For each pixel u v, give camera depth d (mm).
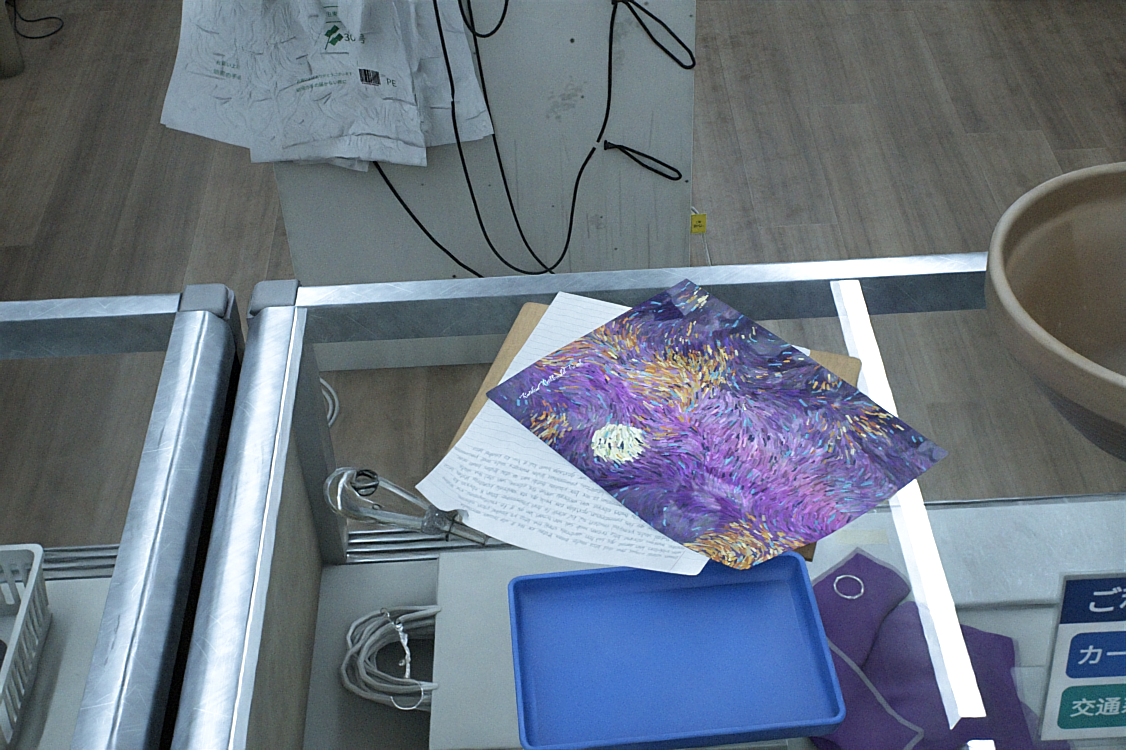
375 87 2172
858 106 3182
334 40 2128
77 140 3185
